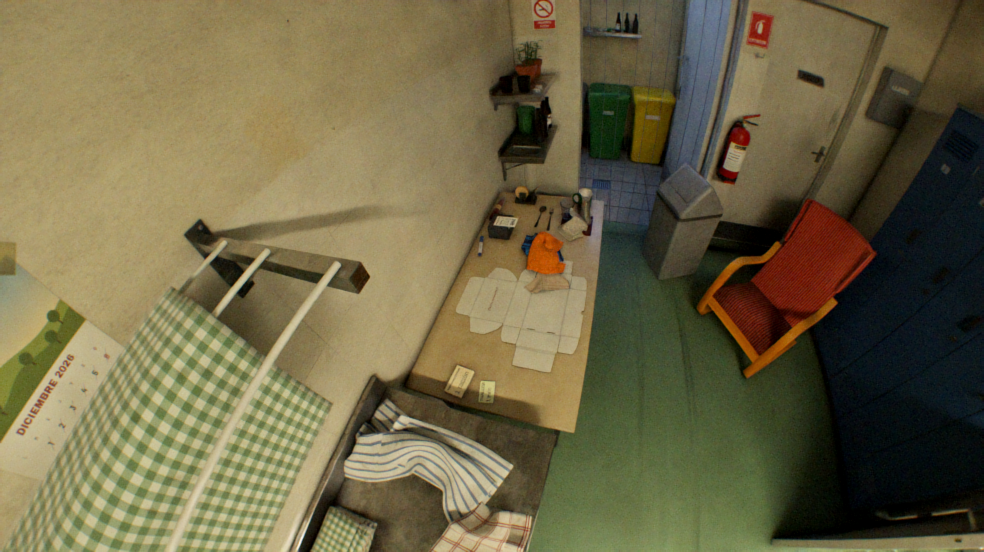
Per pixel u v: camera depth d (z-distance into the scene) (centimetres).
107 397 14.8
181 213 32.7
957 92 53.4
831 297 130.5
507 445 78.0
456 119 119.3
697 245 194.7
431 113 100.6
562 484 137.1
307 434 34.2
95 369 19.6
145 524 11.5
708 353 174.7
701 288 210.5
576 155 219.7
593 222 159.6
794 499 101.2
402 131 87.2
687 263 208.5
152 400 16.0
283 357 56.3
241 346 24.8
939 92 64.8
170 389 17.6
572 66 170.9
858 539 46.5
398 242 95.8
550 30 156.7
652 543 108.3
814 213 138.9
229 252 32.4
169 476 15.1
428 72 92.8
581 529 119.6
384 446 75.2
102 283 21.3
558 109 196.4
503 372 108.3
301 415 33.3
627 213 278.9
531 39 164.1
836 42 98.5
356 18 57.1
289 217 54.9
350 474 72.4
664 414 154.2
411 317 109.4
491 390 103.3
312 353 64.9
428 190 108.7
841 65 106.0
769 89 141.6
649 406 159.1
